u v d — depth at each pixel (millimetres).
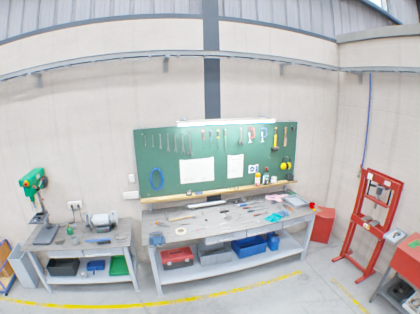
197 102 2542
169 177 2665
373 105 2409
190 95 2496
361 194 2541
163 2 2233
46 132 2155
